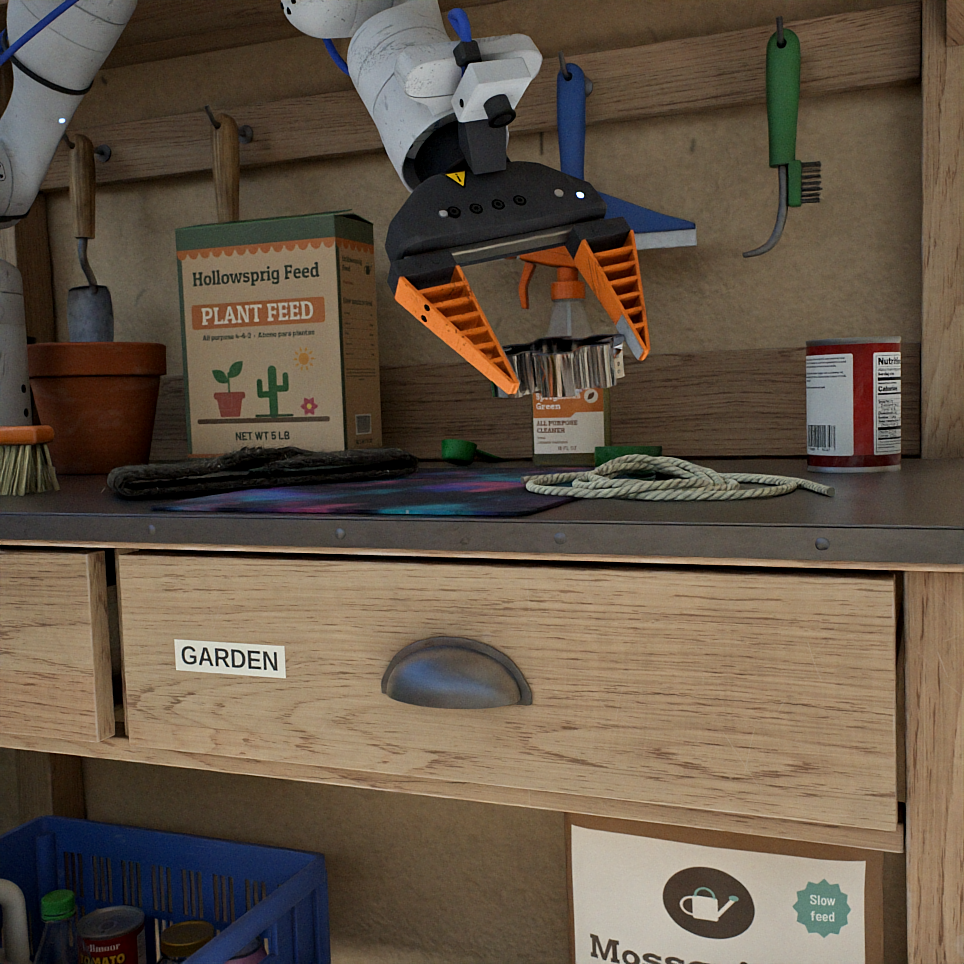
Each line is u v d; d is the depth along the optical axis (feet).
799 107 3.716
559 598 2.231
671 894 3.249
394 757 2.404
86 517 2.642
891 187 3.631
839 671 2.038
